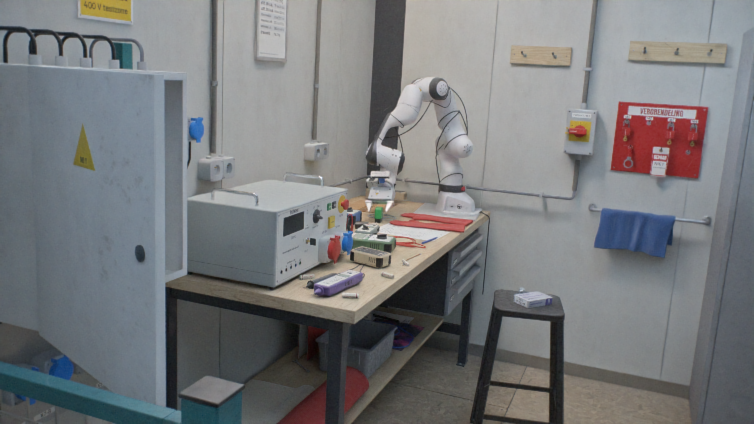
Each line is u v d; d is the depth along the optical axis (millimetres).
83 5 1813
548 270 3551
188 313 2426
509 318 3671
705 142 3179
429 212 3357
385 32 3677
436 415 3076
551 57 3361
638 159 3289
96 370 1227
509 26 3431
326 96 3254
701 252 3260
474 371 3571
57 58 1478
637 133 3273
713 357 2892
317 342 3126
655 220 3224
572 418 3119
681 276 3311
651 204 3310
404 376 3463
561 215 3481
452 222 3136
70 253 1258
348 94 3490
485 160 3585
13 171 1390
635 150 3288
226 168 2470
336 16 3251
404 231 2944
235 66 2514
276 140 2861
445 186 3357
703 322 3147
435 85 3126
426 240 2763
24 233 1406
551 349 2888
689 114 3175
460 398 3255
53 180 1280
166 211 1882
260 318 2917
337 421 2020
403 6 3617
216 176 2391
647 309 3395
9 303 1456
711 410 2928
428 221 3187
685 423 3132
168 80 1811
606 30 3264
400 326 3522
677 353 3374
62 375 1641
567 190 3450
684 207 3262
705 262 3260
